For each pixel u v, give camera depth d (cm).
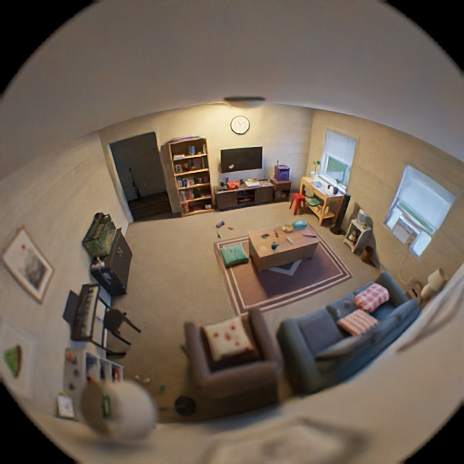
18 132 10.9
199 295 260.9
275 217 405.3
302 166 444.8
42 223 116.4
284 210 426.7
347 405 47.2
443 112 11.7
